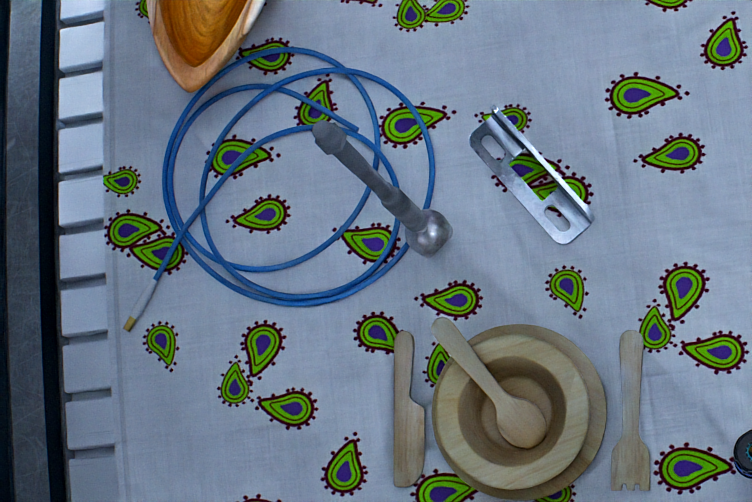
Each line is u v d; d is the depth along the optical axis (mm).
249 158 1035
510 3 1057
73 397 1007
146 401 991
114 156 1042
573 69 1041
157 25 1014
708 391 976
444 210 1018
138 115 1049
